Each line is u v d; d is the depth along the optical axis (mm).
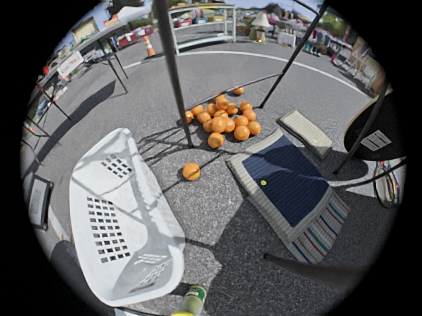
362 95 947
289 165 524
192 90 924
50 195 564
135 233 457
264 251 398
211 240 441
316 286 262
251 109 710
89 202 357
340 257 298
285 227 404
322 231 379
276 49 1580
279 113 735
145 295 155
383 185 386
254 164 562
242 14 2002
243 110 709
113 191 531
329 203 432
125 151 482
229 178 560
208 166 597
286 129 661
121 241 438
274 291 300
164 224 242
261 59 1246
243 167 557
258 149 594
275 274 341
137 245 430
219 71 1073
